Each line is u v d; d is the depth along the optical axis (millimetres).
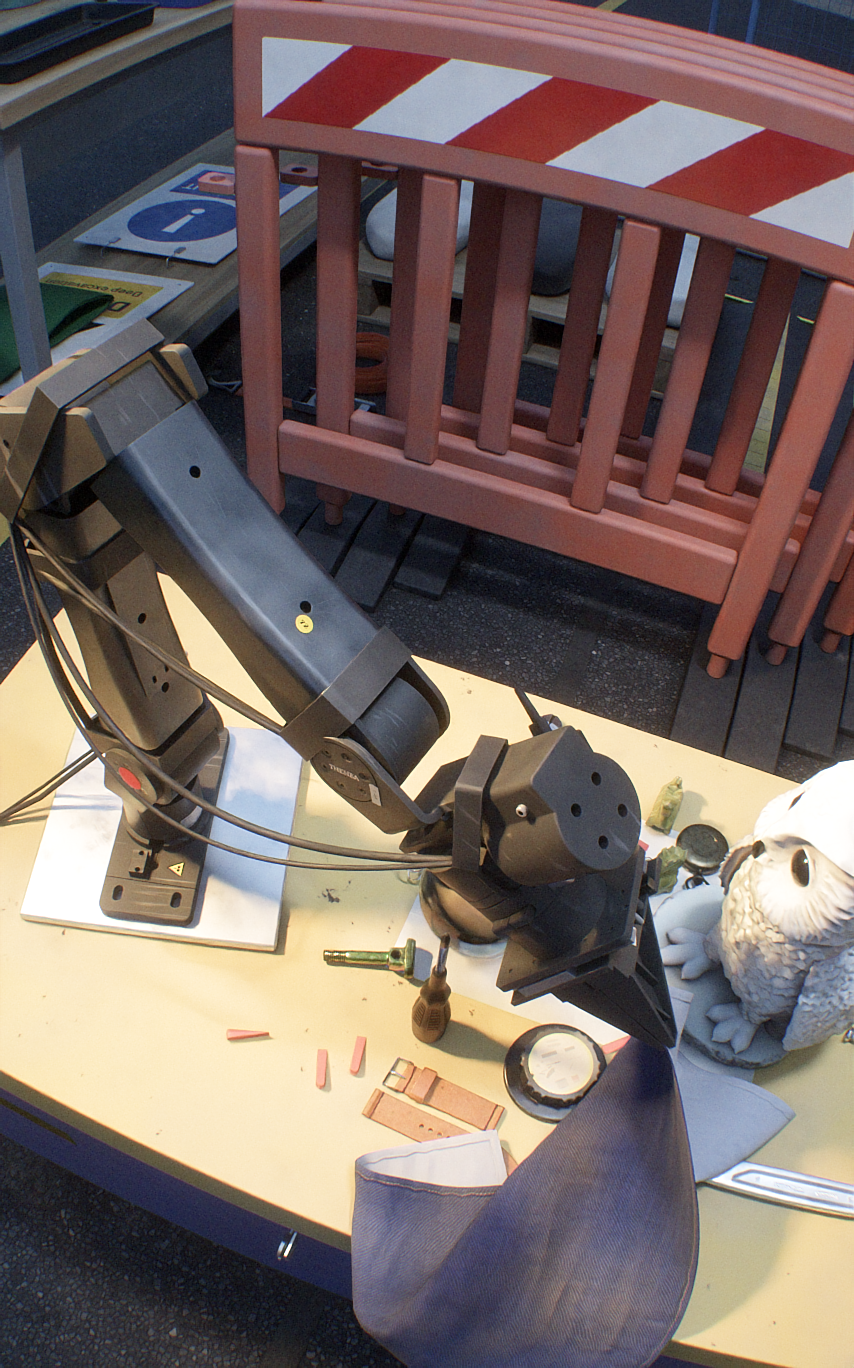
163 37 1441
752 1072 721
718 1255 627
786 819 586
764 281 1309
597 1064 701
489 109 1134
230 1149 671
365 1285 613
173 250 2194
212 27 1554
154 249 2197
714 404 2265
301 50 1153
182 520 506
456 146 1188
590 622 1809
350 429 1693
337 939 786
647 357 1552
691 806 882
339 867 558
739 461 1535
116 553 596
